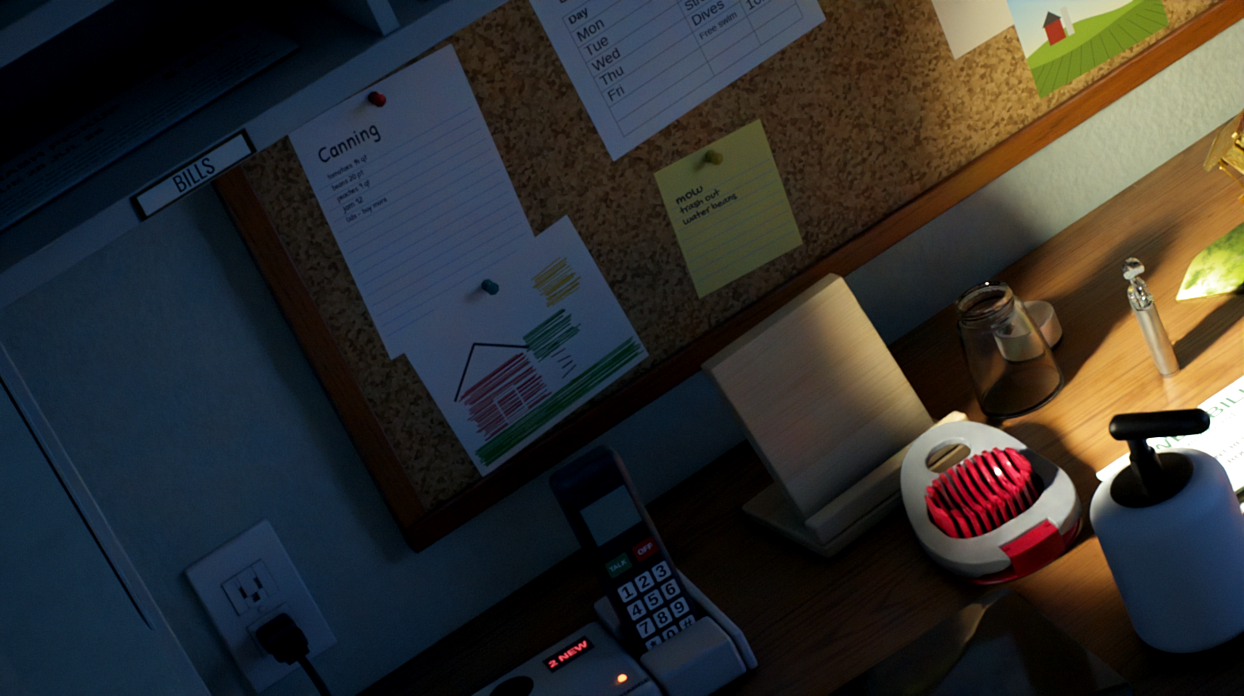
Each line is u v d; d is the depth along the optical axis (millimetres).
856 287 2322
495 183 2158
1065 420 2151
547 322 2204
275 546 2170
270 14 1967
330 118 2092
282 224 2099
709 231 2241
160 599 2149
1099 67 2347
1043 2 2308
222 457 2140
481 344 2187
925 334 2333
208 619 2169
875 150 2282
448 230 2153
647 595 2045
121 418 2100
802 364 2151
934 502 2081
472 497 2212
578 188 2187
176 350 2104
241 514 2158
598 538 2018
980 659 1941
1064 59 2330
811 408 2151
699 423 2296
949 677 1938
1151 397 2130
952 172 2316
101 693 1379
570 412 2232
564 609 2212
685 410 2288
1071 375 2197
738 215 2247
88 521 1435
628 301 2229
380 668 2238
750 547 2180
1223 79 2415
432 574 2235
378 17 1838
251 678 2190
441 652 2232
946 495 2081
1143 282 2126
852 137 2271
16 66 1993
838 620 2058
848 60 2252
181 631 2163
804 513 2144
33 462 1336
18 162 1916
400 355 2164
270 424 2149
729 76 2213
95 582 1363
